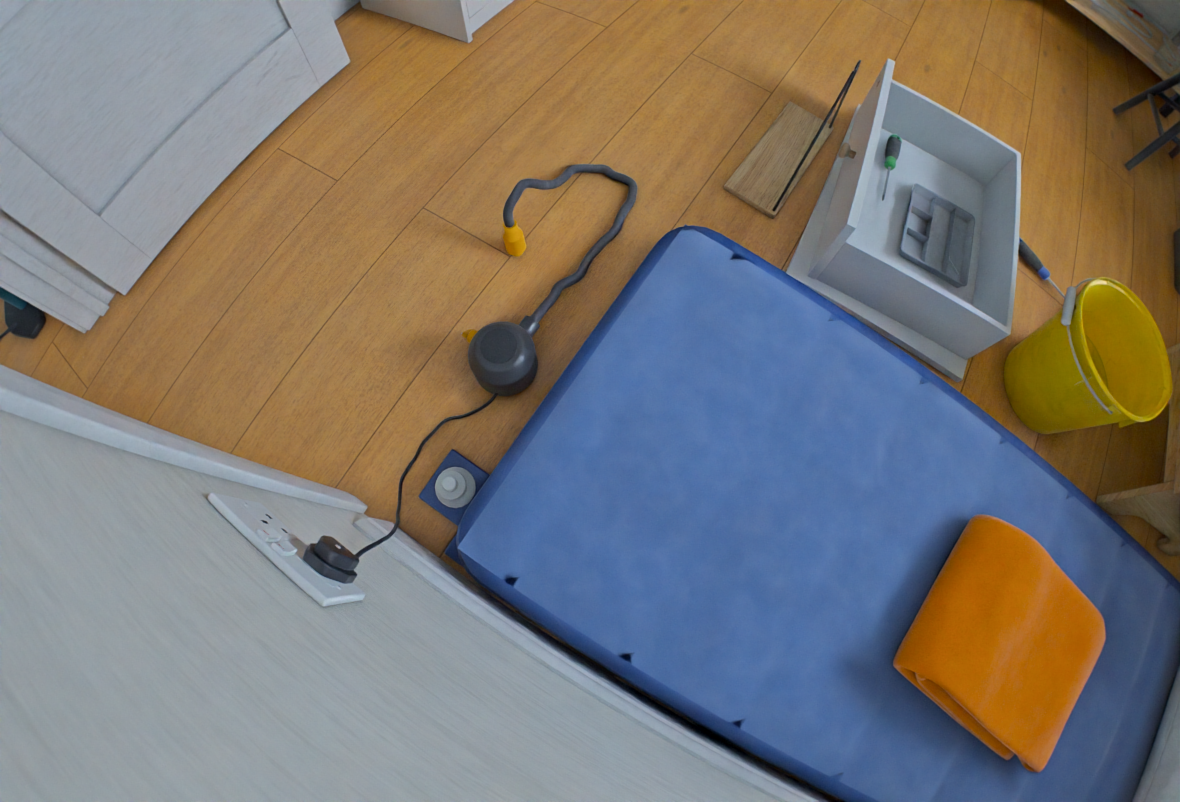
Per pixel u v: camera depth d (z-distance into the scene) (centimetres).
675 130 110.5
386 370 95.7
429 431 92.9
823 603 76.4
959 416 83.7
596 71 115.3
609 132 110.1
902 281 86.6
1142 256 107.2
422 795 23.4
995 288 90.2
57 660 13.6
